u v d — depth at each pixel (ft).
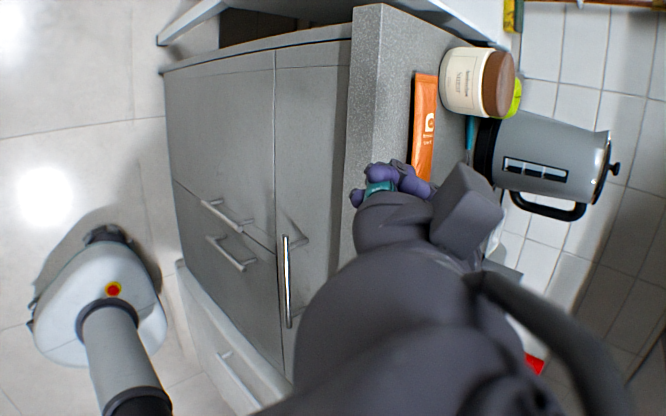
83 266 2.122
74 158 2.455
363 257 0.230
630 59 1.524
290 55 1.260
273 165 1.534
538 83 2.064
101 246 2.372
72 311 2.073
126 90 2.644
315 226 1.395
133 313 2.493
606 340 1.981
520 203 1.880
